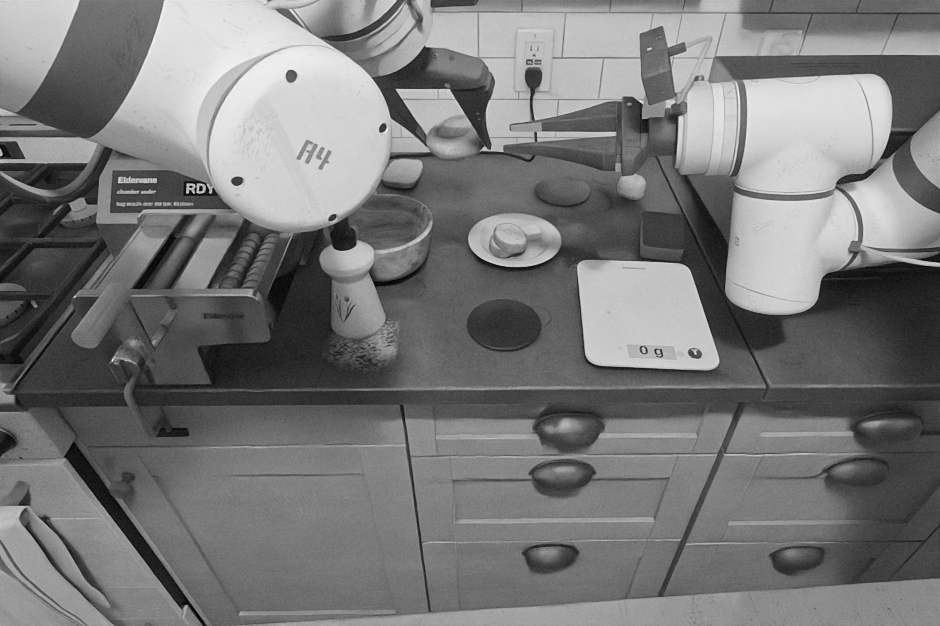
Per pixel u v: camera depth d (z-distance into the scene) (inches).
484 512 39.82
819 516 40.79
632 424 34.01
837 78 23.54
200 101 10.50
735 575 46.24
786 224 24.68
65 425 32.93
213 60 10.43
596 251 38.14
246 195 11.64
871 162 23.62
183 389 29.17
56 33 8.91
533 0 41.21
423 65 21.88
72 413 32.18
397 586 45.89
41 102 9.62
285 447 34.41
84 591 38.45
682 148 24.78
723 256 37.82
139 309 26.06
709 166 24.92
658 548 42.67
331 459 35.22
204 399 29.52
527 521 40.24
